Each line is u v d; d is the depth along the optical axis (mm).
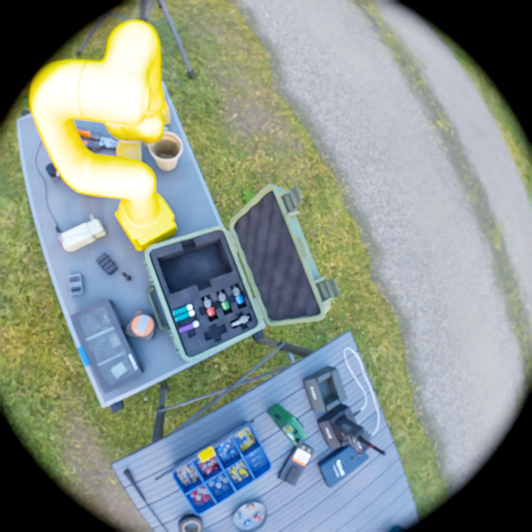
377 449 503
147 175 487
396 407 1601
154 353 685
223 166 1498
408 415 1618
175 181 782
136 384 657
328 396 680
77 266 658
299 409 662
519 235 2516
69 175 424
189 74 1503
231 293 694
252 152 1575
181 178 790
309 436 662
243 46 1708
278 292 638
